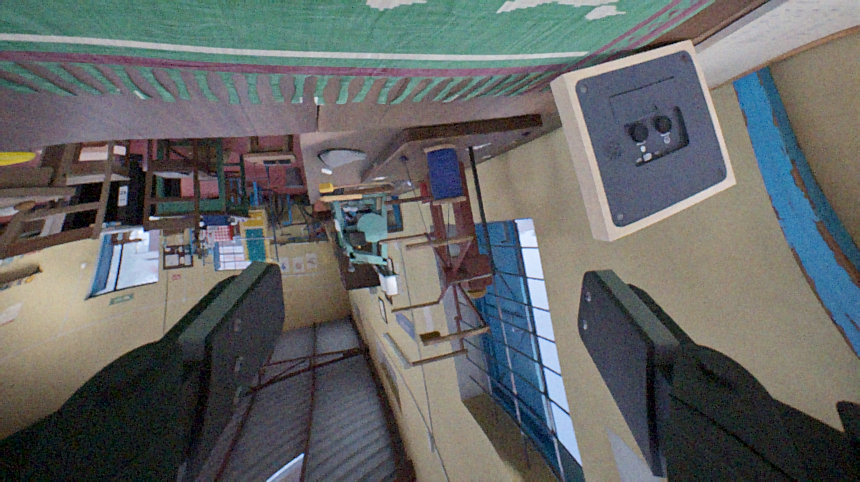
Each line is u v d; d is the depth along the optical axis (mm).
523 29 231
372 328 5441
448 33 219
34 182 1249
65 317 7990
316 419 4602
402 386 3529
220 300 74
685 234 661
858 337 410
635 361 68
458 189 742
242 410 5401
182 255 9035
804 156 461
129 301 8321
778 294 505
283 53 207
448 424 2088
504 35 234
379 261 1789
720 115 607
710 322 598
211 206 3041
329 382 5554
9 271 8087
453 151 771
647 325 70
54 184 1307
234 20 167
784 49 395
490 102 379
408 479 3063
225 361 66
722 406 52
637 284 767
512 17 213
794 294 488
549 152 1116
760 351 531
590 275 96
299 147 4485
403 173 1172
